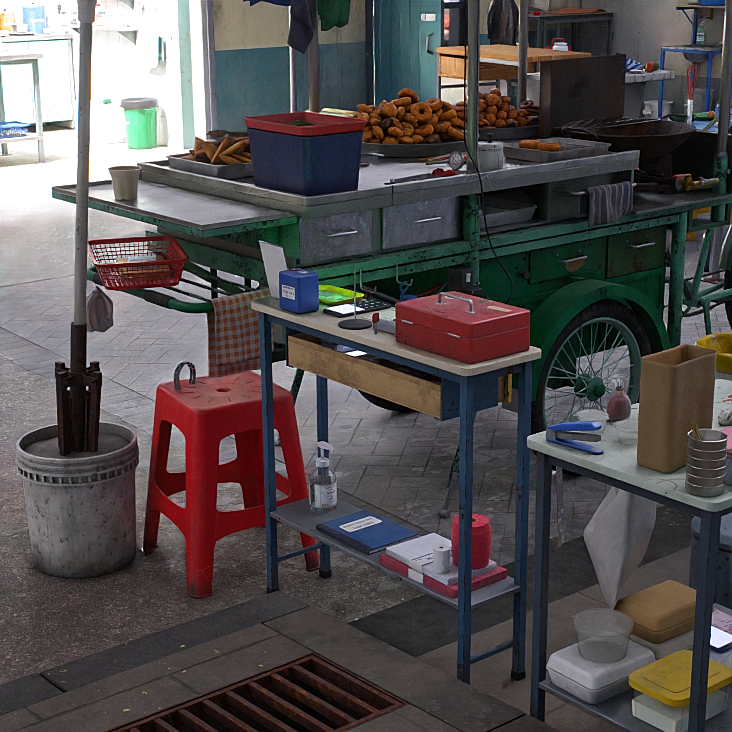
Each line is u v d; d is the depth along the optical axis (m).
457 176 4.075
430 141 4.577
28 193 10.107
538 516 2.792
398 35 11.242
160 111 12.377
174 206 3.928
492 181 4.169
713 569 2.495
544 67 4.880
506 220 4.397
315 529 3.645
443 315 3.097
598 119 5.044
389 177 4.166
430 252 4.112
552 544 2.871
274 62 11.094
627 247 4.725
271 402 3.683
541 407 4.442
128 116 12.157
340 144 3.841
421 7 10.899
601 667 2.802
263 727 3.061
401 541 3.552
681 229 4.815
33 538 3.975
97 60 13.052
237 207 3.904
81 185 3.761
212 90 10.694
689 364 2.536
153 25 12.209
